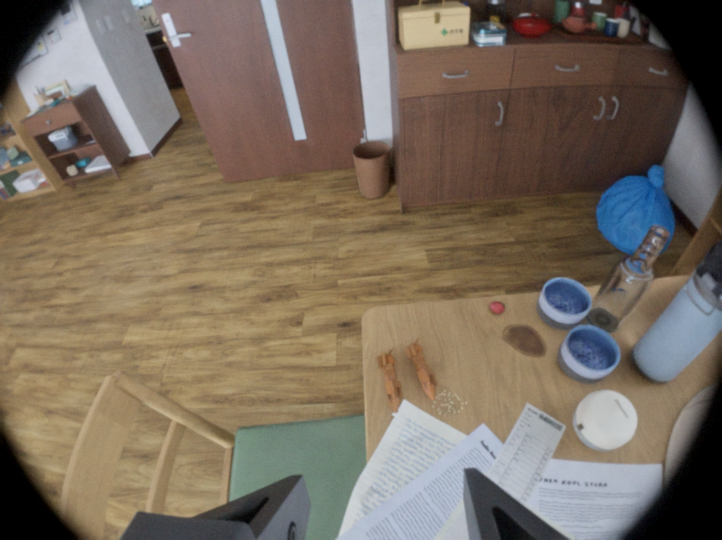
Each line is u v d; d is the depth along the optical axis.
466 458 0.450
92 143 2.551
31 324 1.709
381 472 0.454
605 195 1.638
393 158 2.126
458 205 1.926
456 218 1.851
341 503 0.642
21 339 1.638
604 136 1.553
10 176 2.839
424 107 1.478
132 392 0.550
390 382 0.520
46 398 1.366
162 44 4.098
